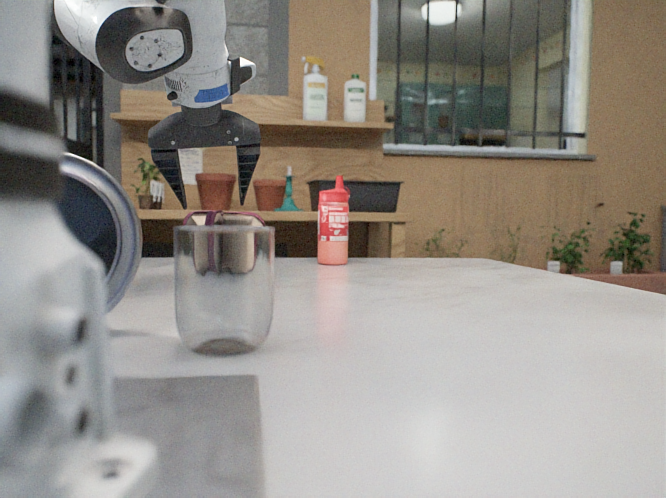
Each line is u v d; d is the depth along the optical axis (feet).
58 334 0.566
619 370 1.322
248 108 7.352
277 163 7.452
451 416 1.008
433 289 2.684
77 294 0.655
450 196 7.889
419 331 1.728
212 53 2.285
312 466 0.803
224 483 0.682
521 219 8.058
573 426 0.968
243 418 0.897
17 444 0.478
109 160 7.229
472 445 0.883
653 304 2.316
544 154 7.963
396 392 1.139
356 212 6.348
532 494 0.731
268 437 0.904
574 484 0.760
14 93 0.582
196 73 2.292
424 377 1.245
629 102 8.165
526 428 0.956
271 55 7.420
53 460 0.605
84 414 0.591
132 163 7.198
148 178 6.555
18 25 0.598
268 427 0.946
